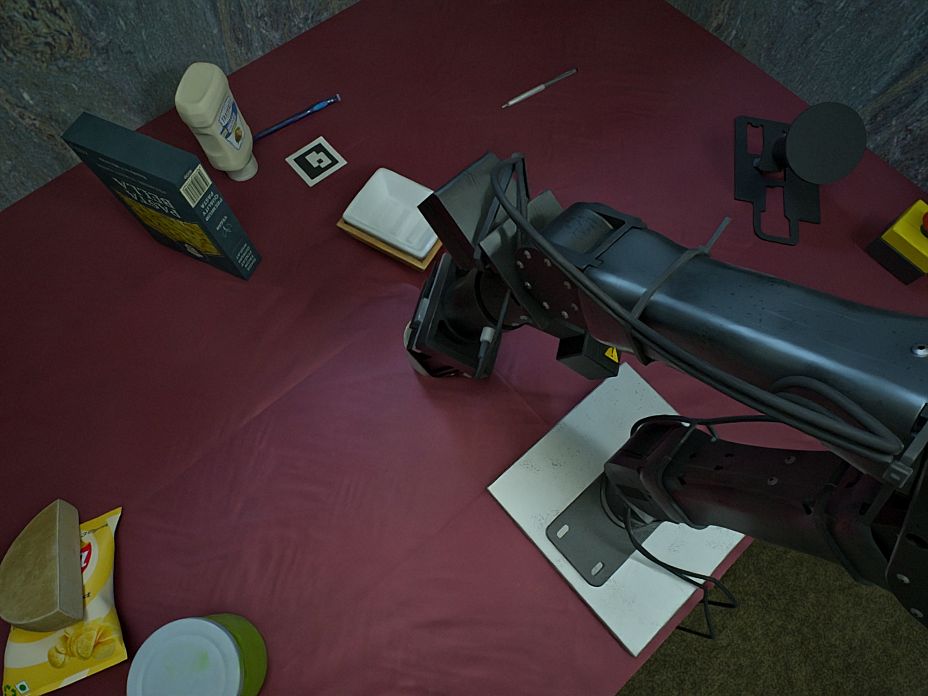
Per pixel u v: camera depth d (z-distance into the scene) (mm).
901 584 226
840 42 702
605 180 731
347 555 559
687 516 404
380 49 810
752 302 249
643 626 529
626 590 540
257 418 608
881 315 219
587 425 599
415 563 557
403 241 666
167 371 626
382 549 562
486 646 531
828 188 734
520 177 358
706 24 833
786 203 720
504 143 750
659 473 402
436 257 685
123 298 658
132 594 541
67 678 480
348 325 650
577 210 343
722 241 700
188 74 598
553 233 335
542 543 555
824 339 222
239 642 478
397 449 599
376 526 570
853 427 185
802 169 631
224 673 452
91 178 720
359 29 825
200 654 456
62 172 722
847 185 737
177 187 497
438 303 476
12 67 593
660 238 300
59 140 689
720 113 777
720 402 624
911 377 194
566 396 623
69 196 710
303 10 794
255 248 656
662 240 299
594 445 592
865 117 737
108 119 714
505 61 805
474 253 377
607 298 278
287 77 788
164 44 693
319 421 608
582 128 762
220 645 459
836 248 700
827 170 629
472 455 598
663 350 259
